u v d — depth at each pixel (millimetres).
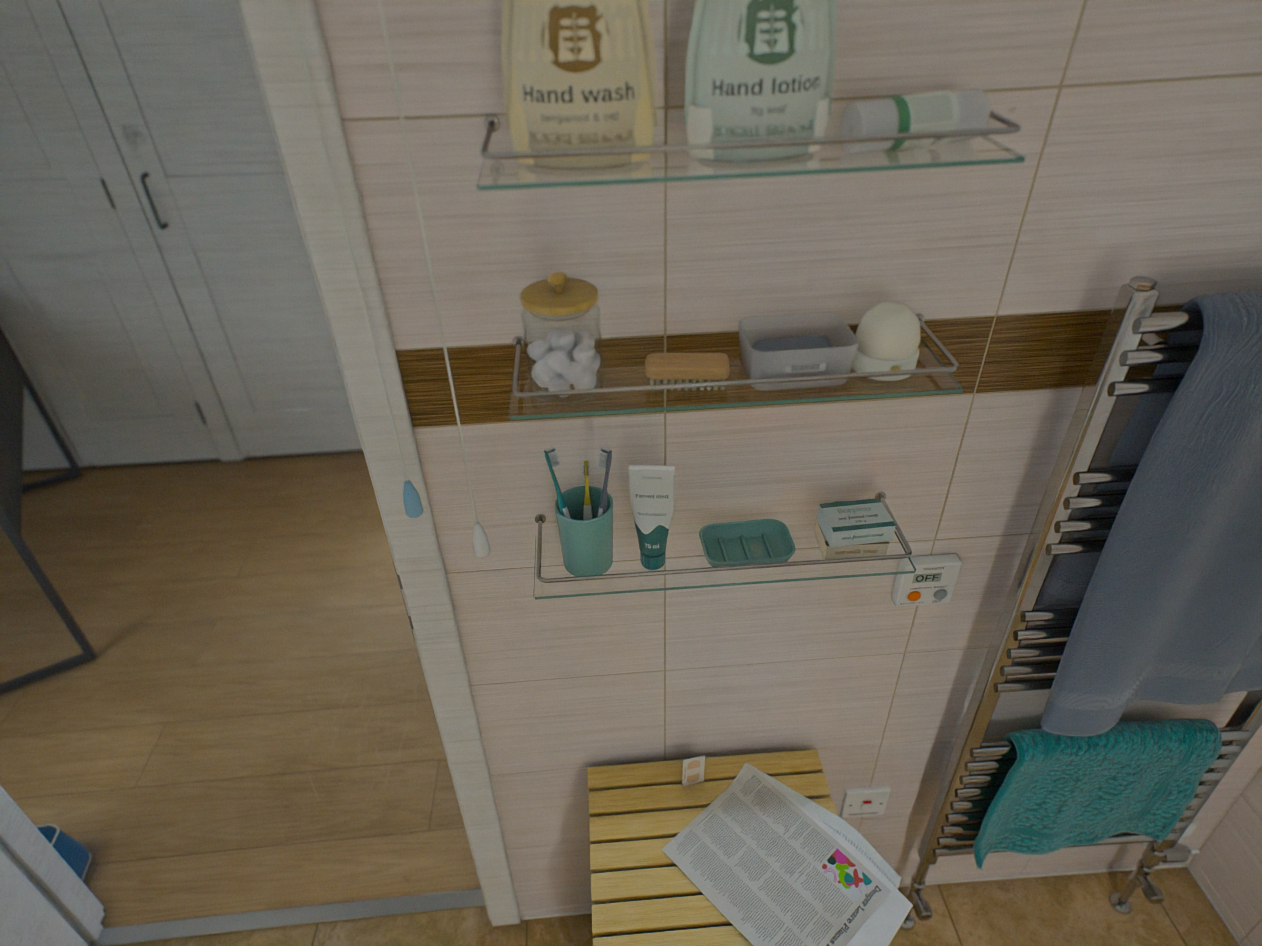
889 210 865
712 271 890
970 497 1117
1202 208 892
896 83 790
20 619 2499
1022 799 1407
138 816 1952
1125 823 1477
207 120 2451
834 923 1167
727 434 1023
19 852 1518
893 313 840
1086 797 1410
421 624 1164
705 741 1410
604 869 1244
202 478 3080
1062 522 1037
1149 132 838
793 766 1376
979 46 776
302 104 748
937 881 1770
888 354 849
